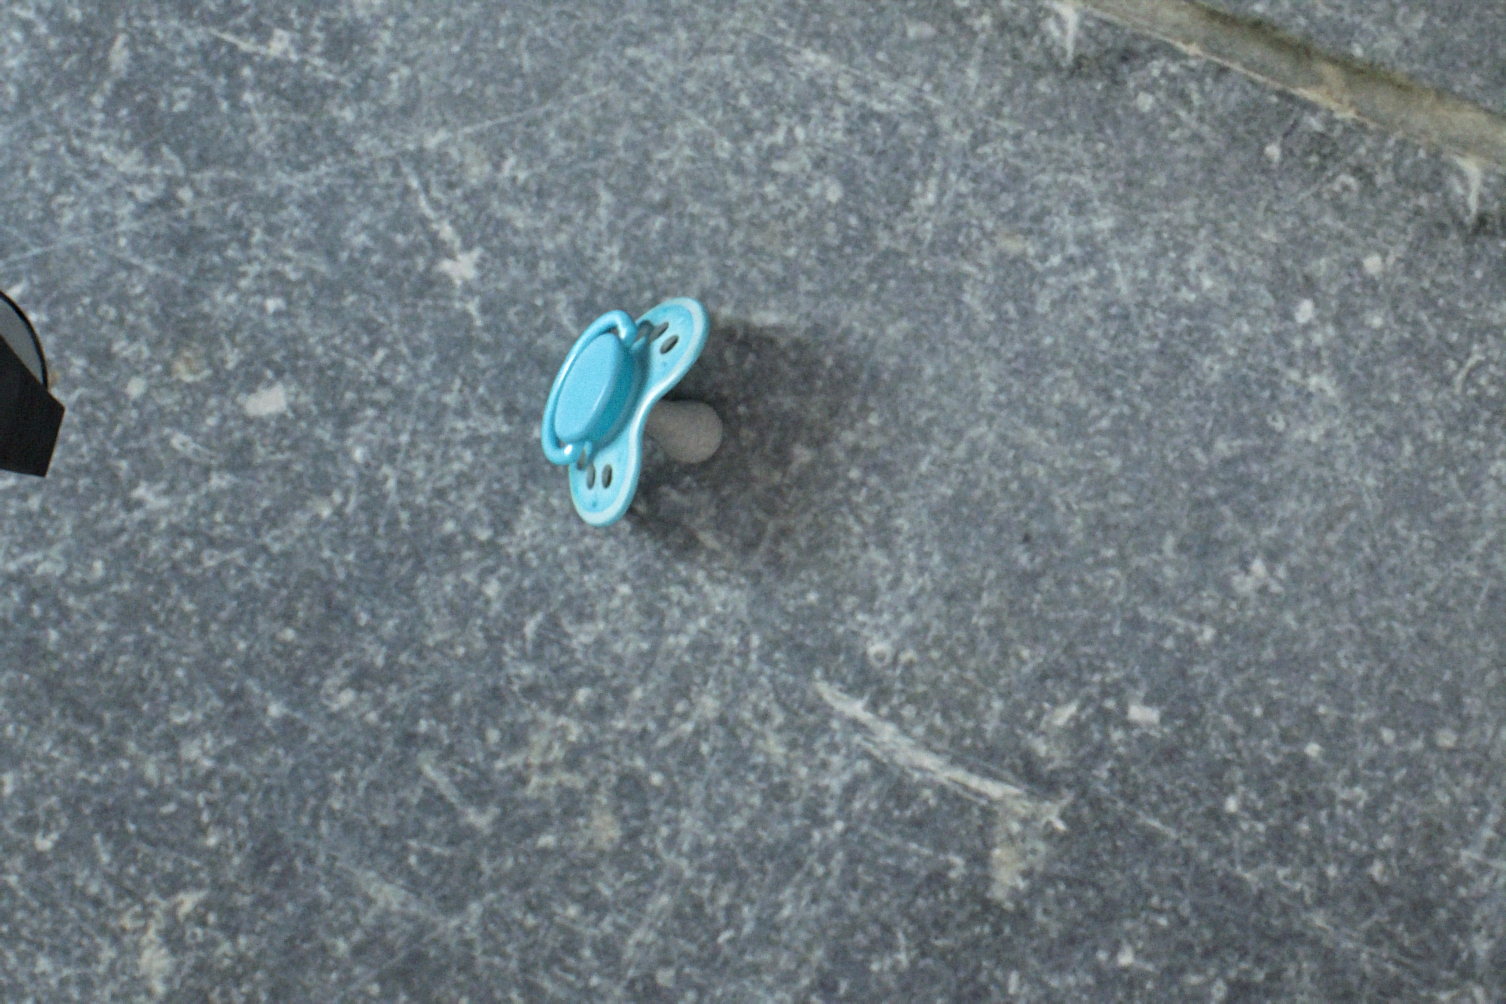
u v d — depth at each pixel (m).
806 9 0.814
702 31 0.813
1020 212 0.806
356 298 0.803
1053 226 0.805
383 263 0.804
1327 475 0.796
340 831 0.783
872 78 0.811
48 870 0.782
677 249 0.805
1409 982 0.777
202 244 0.805
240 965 0.778
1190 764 0.785
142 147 0.809
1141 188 0.807
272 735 0.786
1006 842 0.782
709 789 0.784
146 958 0.778
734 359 0.800
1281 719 0.786
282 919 0.780
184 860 0.782
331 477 0.796
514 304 0.803
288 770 0.785
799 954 0.778
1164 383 0.799
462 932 0.779
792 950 0.778
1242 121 0.809
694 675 0.788
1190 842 0.782
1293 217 0.806
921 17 0.814
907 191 0.807
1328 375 0.799
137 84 0.812
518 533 0.794
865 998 0.776
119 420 0.799
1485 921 0.779
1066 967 0.777
